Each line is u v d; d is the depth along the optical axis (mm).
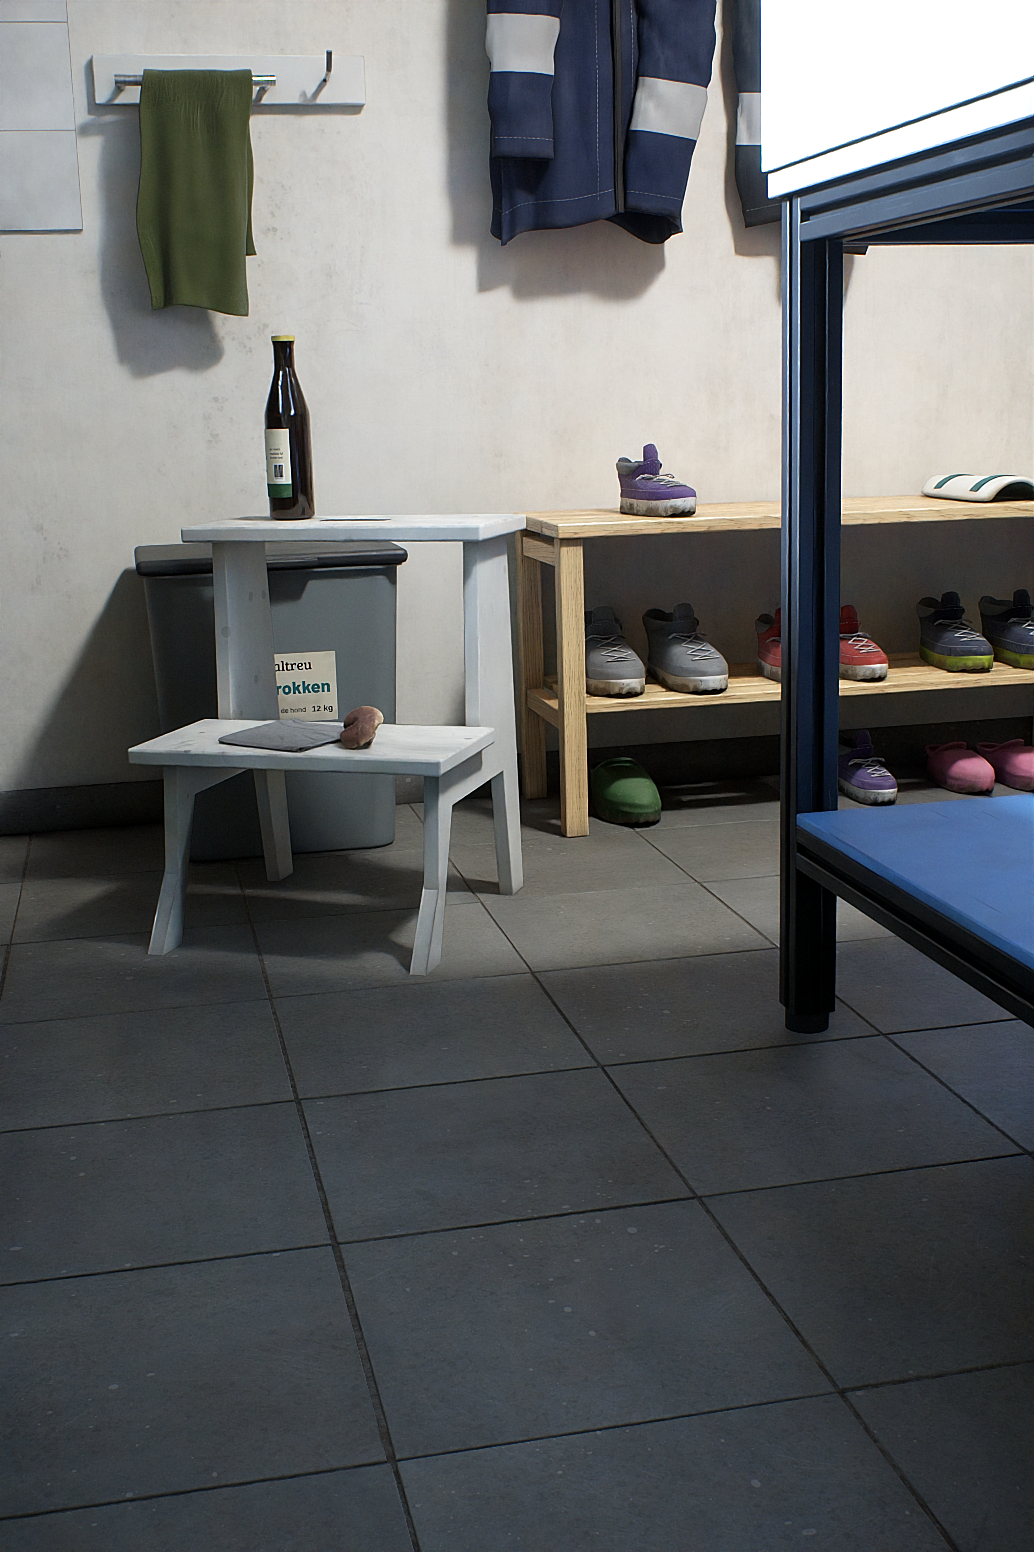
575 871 2432
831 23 1472
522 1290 1298
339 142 2634
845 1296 1274
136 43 2544
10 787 2728
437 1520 1032
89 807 2753
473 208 2697
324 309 2680
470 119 2668
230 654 2255
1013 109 1203
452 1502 1049
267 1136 1584
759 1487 1054
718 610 2918
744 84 2703
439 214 2688
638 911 2236
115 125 2561
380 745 2064
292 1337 1241
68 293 2596
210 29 2562
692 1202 1431
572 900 2293
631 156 2616
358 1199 1454
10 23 2496
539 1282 1309
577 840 2599
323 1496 1058
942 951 1439
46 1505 1056
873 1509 1029
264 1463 1093
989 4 1211
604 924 2185
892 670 2804
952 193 1321
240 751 2053
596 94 2592
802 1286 1291
